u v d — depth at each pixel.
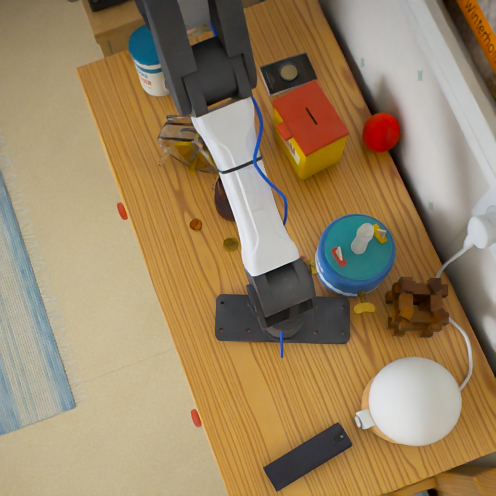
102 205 1.718
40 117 1.782
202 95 0.584
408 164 0.867
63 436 1.588
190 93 0.581
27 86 1.805
